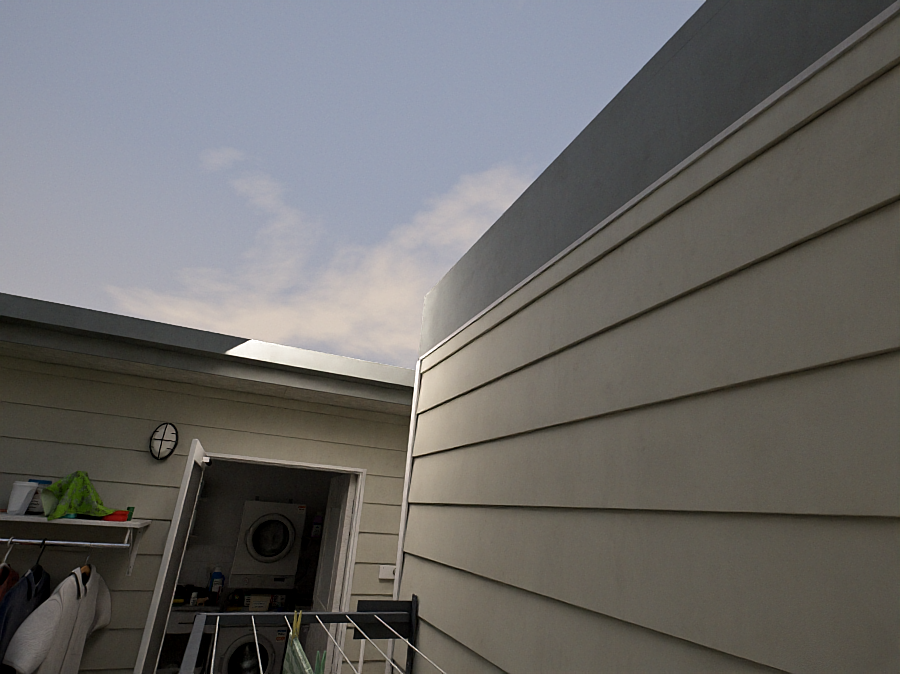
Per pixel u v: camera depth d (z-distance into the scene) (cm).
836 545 51.6
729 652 58.9
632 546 77.0
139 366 243.2
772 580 56.5
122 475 248.3
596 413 90.4
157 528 248.2
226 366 241.7
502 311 136.5
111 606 232.1
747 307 66.7
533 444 109.5
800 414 57.5
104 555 236.9
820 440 54.7
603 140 106.1
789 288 61.7
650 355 81.4
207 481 520.1
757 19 73.9
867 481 49.7
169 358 232.7
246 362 243.6
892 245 52.2
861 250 55.0
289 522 487.7
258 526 476.0
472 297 158.5
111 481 245.8
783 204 64.5
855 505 50.1
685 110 84.4
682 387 73.4
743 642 57.7
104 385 257.1
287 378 251.7
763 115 70.1
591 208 105.1
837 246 57.6
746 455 62.3
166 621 232.3
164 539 247.7
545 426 105.2
